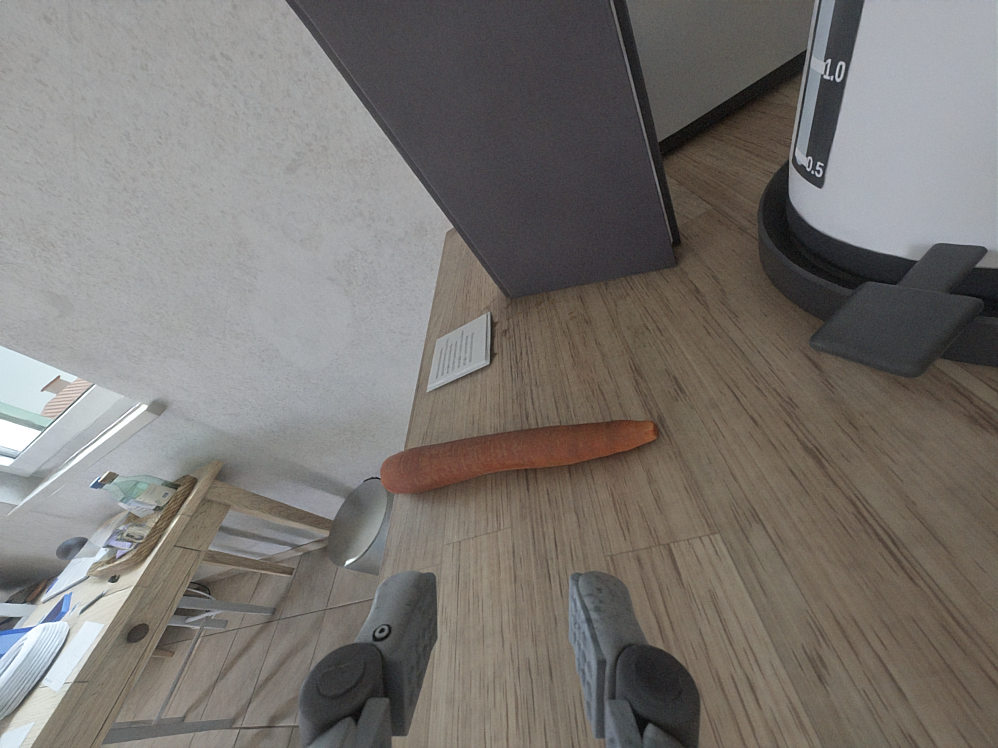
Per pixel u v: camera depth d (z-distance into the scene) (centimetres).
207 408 83.4
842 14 9.6
